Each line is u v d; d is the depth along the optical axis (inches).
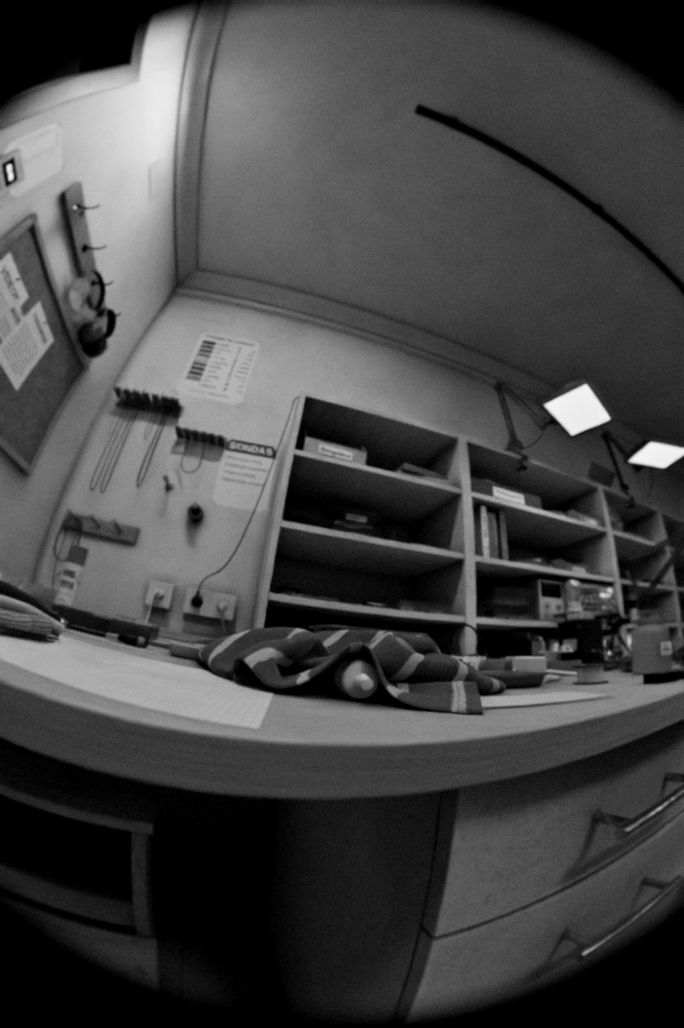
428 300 66.29
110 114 19.15
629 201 36.23
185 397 53.57
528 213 44.96
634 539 52.95
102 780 15.25
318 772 4.85
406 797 8.01
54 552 37.26
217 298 63.40
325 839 12.54
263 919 19.67
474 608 37.75
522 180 39.71
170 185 41.15
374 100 31.49
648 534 61.04
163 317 58.65
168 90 24.35
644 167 29.19
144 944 7.93
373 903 7.18
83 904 9.76
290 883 15.63
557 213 43.37
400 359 72.16
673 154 23.97
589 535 52.82
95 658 8.95
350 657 11.12
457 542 42.32
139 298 48.75
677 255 41.17
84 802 12.00
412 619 36.98
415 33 19.83
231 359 59.12
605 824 6.68
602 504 52.84
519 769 5.71
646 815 5.52
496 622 38.04
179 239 52.99
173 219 48.17
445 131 34.86
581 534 52.72
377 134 36.84
